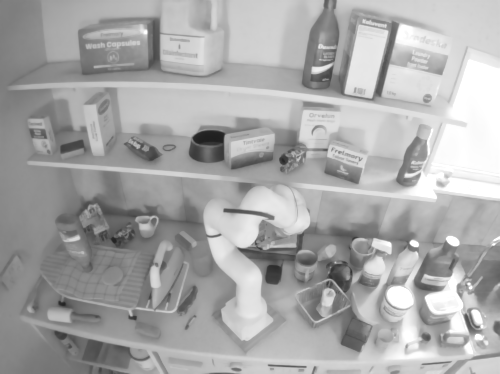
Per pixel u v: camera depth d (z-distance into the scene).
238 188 1.336
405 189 1.144
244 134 1.035
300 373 1.167
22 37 0.705
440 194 1.435
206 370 1.128
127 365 1.189
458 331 1.130
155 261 0.974
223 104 1.112
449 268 1.337
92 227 1.243
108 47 0.784
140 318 1.006
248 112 1.142
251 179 1.031
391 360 1.083
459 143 1.461
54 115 1.011
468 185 1.500
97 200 1.303
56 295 0.960
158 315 1.035
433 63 0.911
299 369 1.129
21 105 0.796
